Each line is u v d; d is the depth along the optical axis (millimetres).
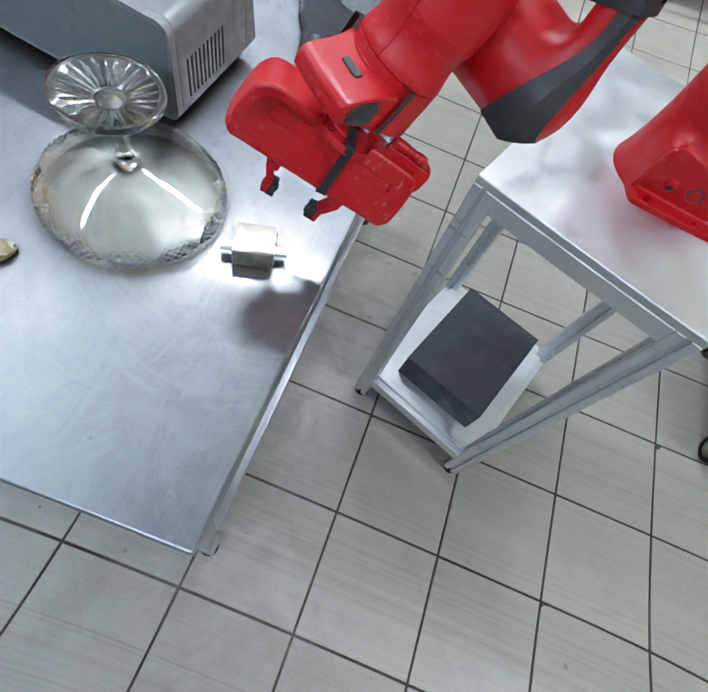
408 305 1075
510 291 1849
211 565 1283
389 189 537
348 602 1307
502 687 1295
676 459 1676
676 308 706
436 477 1492
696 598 1491
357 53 425
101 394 529
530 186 757
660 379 1805
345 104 402
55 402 518
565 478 1571
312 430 1480
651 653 1405
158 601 1231
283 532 1347
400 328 1155
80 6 603
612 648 1388
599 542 1505
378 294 1734
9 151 635
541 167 779
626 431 1688
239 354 577
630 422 1704
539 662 1336
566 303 1874
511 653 1332
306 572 1318
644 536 1541
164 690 1164
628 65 936
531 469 1562
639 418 1717
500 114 469
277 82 450
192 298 596
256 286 620
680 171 740
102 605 1208
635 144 784
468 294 1494
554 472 1573
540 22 435
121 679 1160
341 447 1475
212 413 542
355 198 547
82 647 1171
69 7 612
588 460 1613
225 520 1333
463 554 1413
